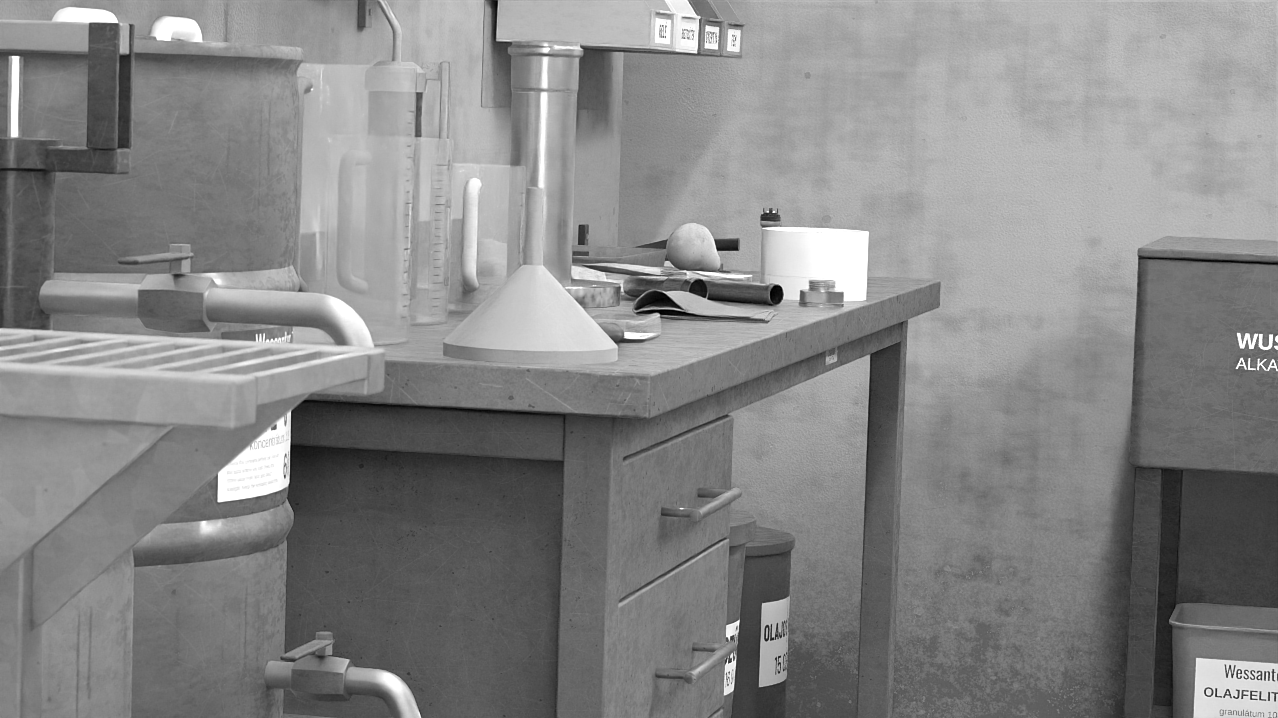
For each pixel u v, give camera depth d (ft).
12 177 6.536
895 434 14.485
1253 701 15.574
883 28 17.651
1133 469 17.497
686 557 10.268
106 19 9.800
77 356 4.390
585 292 11.770
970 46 17.545
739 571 15.825
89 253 7.839
